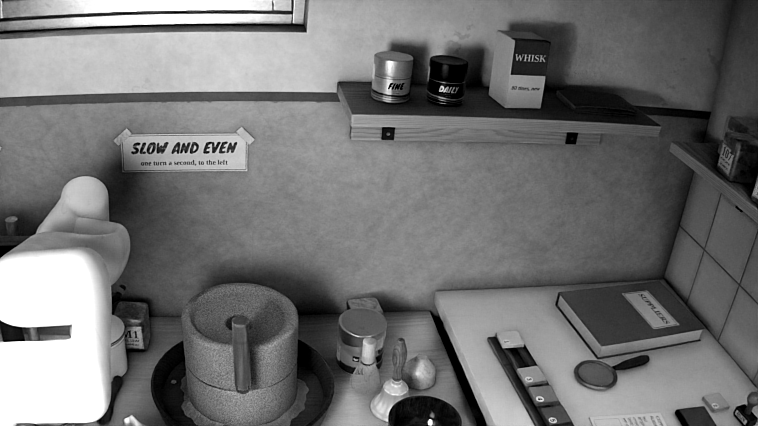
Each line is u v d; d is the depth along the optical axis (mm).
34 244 748
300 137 1337
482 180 1451
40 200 1291
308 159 1361
